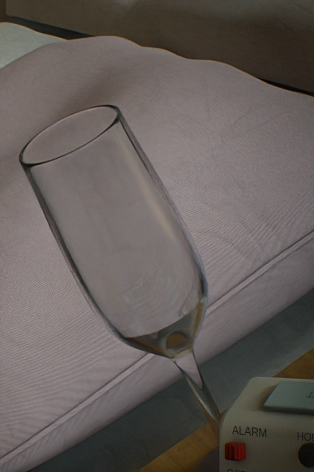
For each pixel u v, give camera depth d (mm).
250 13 1099
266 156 742
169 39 1283
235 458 475
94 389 727
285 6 1032
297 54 992
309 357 622
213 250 732
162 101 816
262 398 487
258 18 1071
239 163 748
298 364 622
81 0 1575
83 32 1588
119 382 730
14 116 1042
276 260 735
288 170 736
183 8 1239
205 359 773
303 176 734
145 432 795
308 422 456
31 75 1084
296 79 1002
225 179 745
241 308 745
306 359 622
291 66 1007
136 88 860
